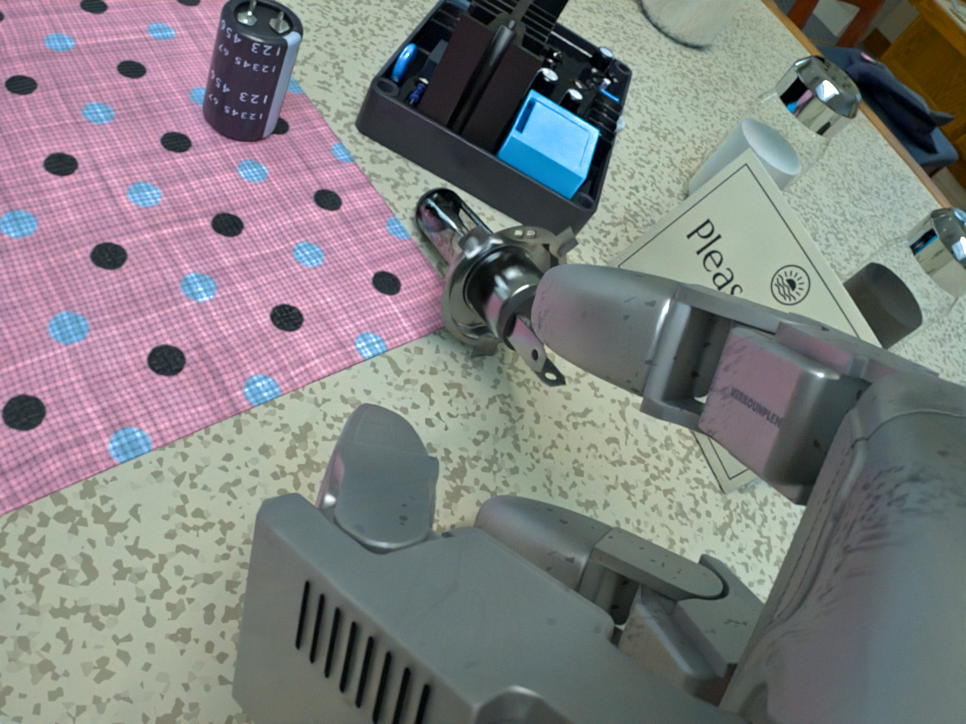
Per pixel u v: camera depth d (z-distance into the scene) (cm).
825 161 45.0
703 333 14.2
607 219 30.2
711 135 39.1
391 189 25.4
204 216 21.0
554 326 14.9
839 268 37.7
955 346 39.6
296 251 21.8
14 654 13.2
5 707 12.7
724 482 24.5
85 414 16.4
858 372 10.6
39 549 14.5
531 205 26.7
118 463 16.2
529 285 19.9
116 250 19.1
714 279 25.2
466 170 26.3
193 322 19.0
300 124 24.9
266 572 7.5
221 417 18.0
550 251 21.6
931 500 5.8
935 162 149.6
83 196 19.4
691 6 41.9
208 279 19.9
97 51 22.5
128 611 14.7
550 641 6.7
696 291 13.3
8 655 13.2
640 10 44.6
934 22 109.5
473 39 22.7
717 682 12.1
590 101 32.2
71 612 14.2
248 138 23.1
